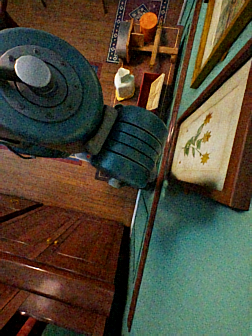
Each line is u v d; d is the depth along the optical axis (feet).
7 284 2.107
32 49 0.194
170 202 1.058
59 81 0.208
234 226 0.406
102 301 1.973
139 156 0.293
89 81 0.229
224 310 0.379
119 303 3.003
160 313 0.801
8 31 0.188
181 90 1.444
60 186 4.854
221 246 0.440
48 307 1.903
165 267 0.876
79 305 2.003
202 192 0.526
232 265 0.384
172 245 0.839
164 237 1.022
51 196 4.884
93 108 0.235
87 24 4.779
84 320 1.838
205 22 0.972
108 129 0.304
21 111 0.195
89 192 4.759
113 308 2.873
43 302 1.952
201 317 0.462
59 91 0.209
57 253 2.507
